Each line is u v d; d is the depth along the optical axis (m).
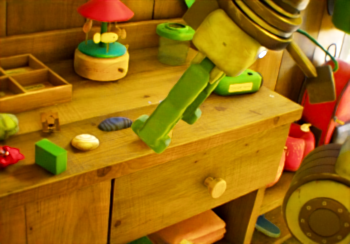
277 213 1.827
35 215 0.704
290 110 1.017
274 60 1.648
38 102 0.866
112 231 0.832
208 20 0.363
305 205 0.385
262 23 0.359
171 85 1.047
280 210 1.847
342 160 0.375
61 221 0.744
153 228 0.904
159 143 0.425
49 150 0.691
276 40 0.366
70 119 0.852
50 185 0.685
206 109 0.964
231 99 1.024
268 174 1.091
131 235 0.871
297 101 1.772
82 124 0.843
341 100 1.601
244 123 0.932
